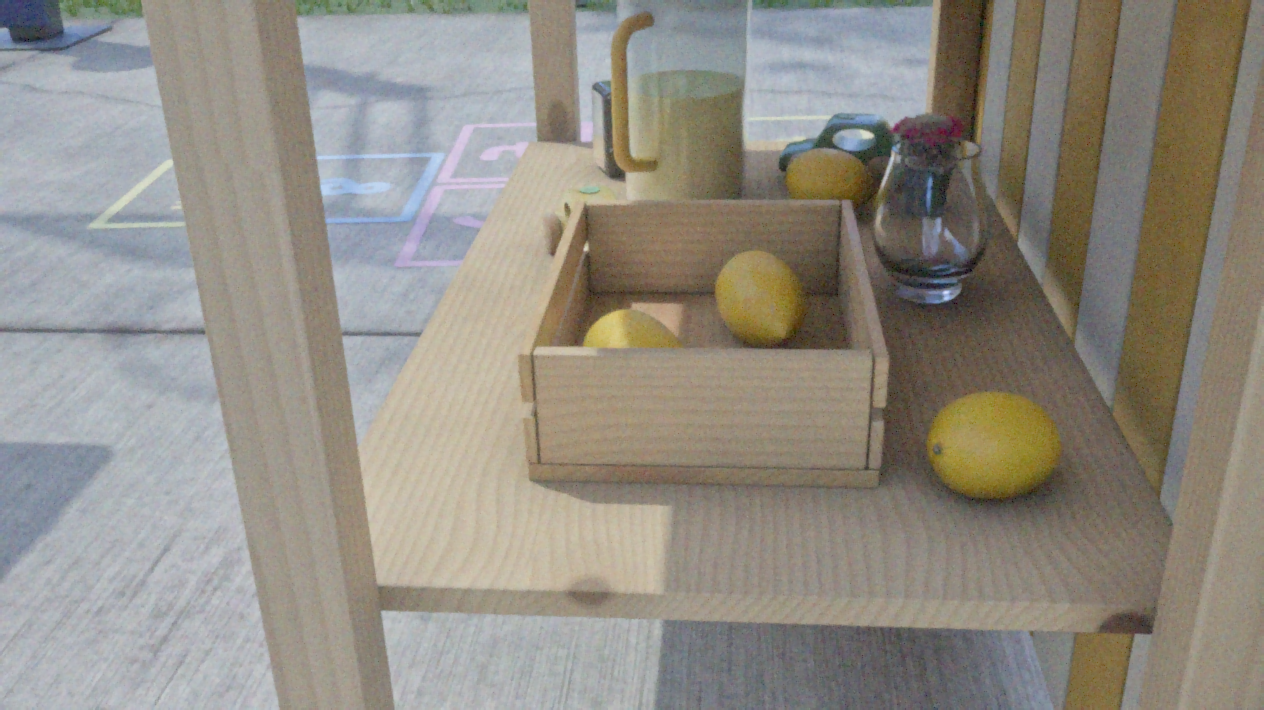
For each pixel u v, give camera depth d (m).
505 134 2.660
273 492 0.548
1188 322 0.677
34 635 1.153
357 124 2.771
